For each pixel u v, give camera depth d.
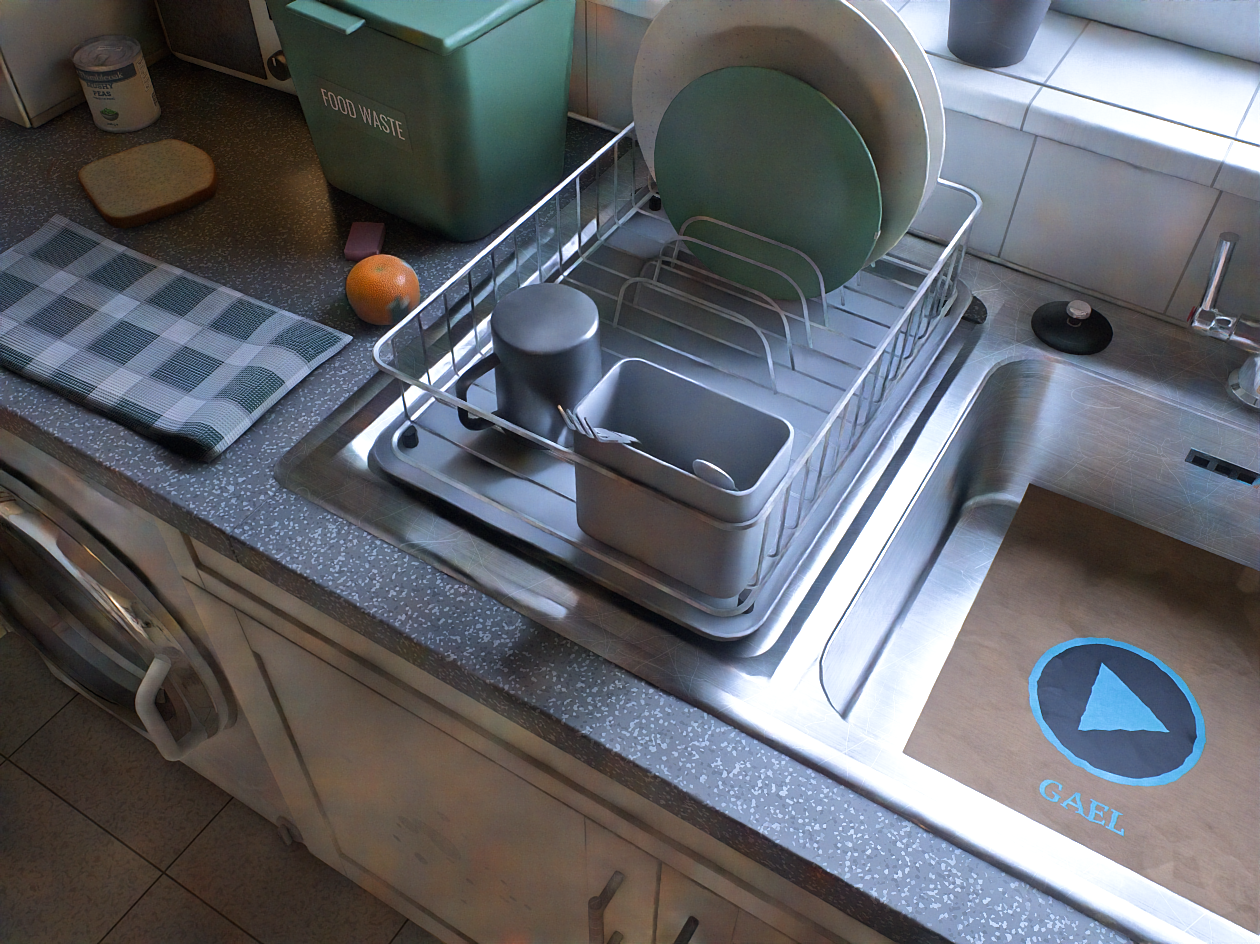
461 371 0.904
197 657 1.223
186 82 1.239
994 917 0.635
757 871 0.773
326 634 0.925
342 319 0.975
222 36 1.175
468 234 1.038
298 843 1.606
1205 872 0.818
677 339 0.958
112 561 1.163
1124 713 0.902
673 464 0.800
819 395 0.914
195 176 1.094
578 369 0.795
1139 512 0.993
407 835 1.175
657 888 0.886
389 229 1.063
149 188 1.079
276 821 1.546
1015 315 0.985
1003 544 1.021
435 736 0.924
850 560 0.802
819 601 0.777
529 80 0.985
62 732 1.719
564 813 0.880
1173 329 0.973
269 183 1.111
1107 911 0.634
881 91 0.827
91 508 1.128
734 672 0.738
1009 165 0.974
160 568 1.133
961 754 0.879
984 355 0.950
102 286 0.989
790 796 0.683
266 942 1.513
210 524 0.821
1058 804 0.852
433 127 0.947
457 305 0.983
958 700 0.911
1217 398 0.918
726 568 0.723
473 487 0.844
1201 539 0.976
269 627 0.971
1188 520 0.972
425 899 1.304
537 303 0.808
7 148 1.147
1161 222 0.935
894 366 0.938
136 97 1.152
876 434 0.883
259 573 0.829
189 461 0.861
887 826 0.671
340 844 1.353
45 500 1.164
